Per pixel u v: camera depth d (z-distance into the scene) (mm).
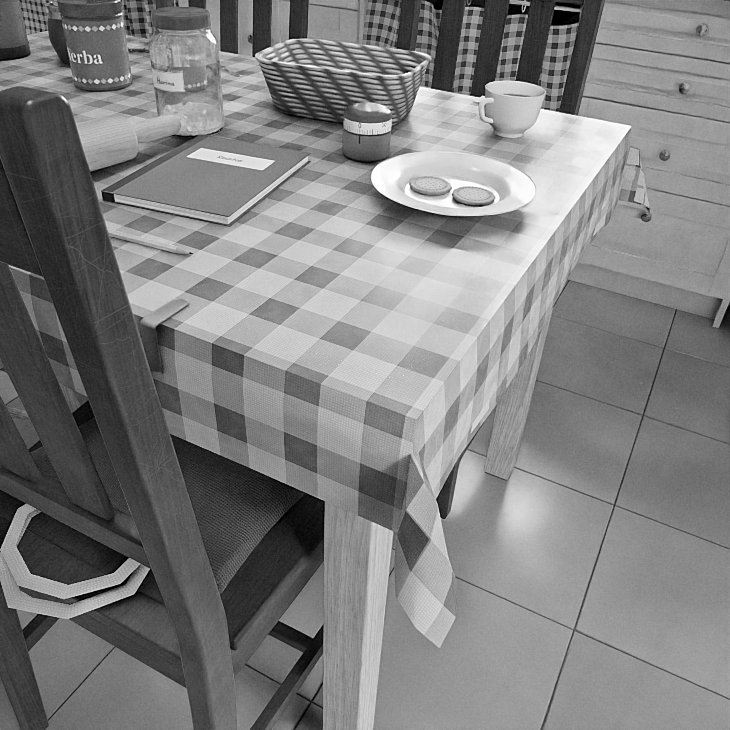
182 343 565
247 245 686
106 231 355
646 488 1475
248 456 598
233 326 569
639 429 1631
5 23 1200
